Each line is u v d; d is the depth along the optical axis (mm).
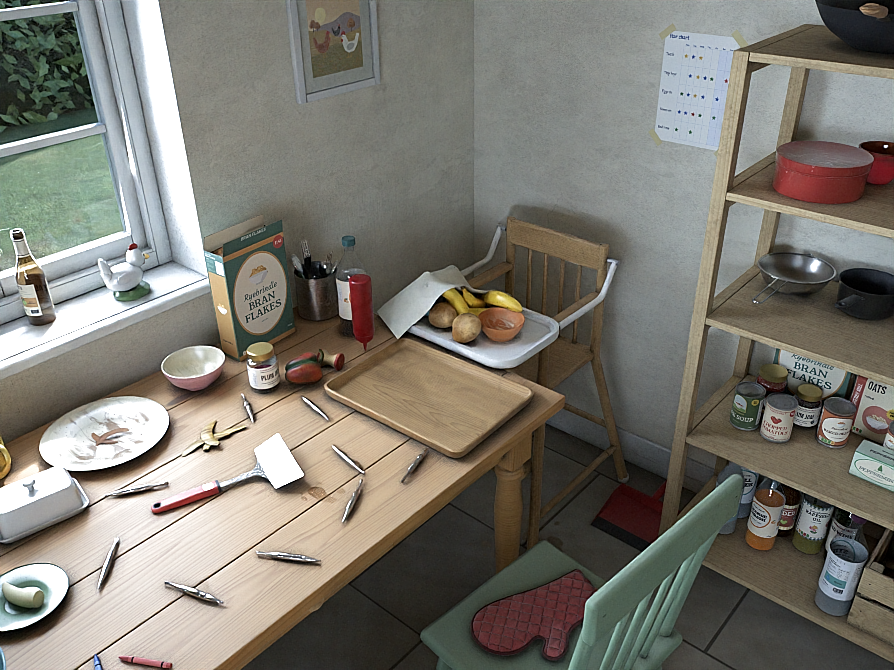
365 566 1621
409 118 2490
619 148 2401
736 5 2022
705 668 2112
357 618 2274
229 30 1926
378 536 1508
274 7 1999
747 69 1659
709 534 1402
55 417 1903
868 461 1938
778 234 2179
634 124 2338
